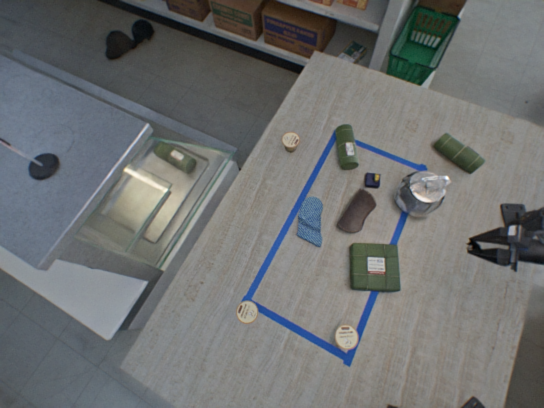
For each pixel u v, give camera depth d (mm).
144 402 1596
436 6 1928
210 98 2264
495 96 2104
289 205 1134
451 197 1103
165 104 2273
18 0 2799
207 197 1208
